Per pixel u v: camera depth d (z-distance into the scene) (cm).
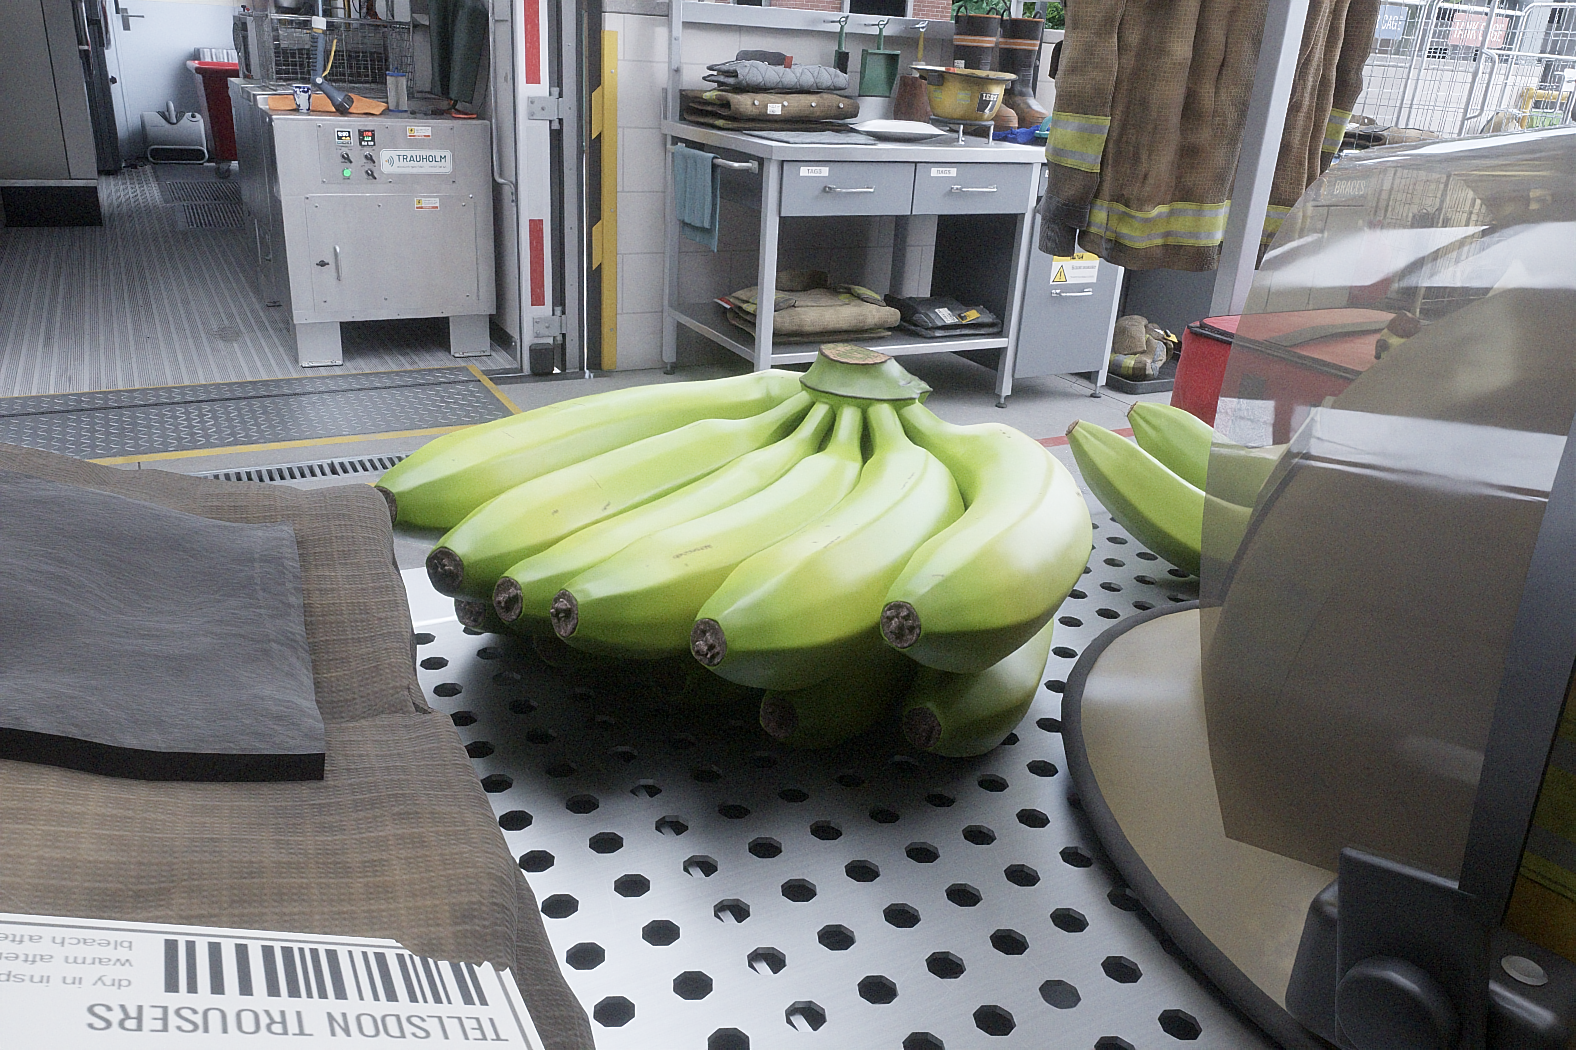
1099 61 172.8
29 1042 12.4
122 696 19.6
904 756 38.7
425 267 402.4
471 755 50.6
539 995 20.4
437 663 45.7
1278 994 28.6
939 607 32.1
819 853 33.7
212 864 17.0
